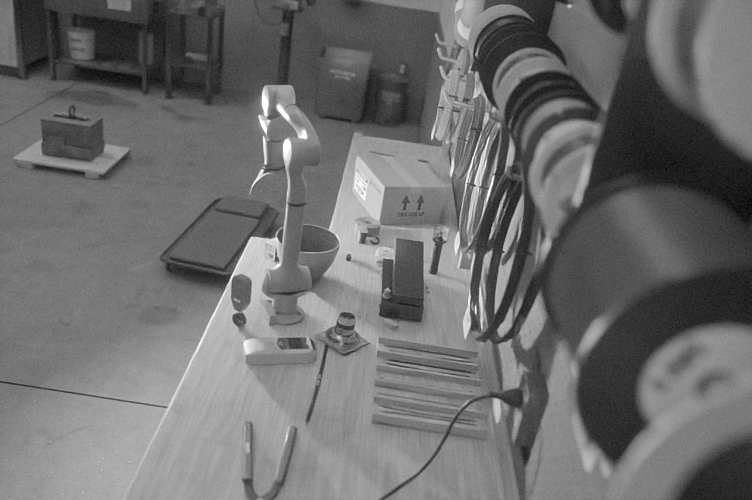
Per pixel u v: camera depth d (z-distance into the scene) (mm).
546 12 1746
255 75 6902
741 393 368
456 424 1538
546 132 940
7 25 6101
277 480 1317
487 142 2137
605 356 500
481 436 1511
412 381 1653
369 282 2059
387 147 3545
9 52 6207
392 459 1427
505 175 1528
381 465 1408
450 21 4977
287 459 1367
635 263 525
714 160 685
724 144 677
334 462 1398
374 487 1354
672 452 388
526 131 1005
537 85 1124
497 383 1603
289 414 1505
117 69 6348
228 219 4087
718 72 430
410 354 1718
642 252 530
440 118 2779
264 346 1648
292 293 1819
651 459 392
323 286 2003
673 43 515
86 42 6416
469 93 2548
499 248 1642
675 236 532
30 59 6457
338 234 2585
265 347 1645
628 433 529
